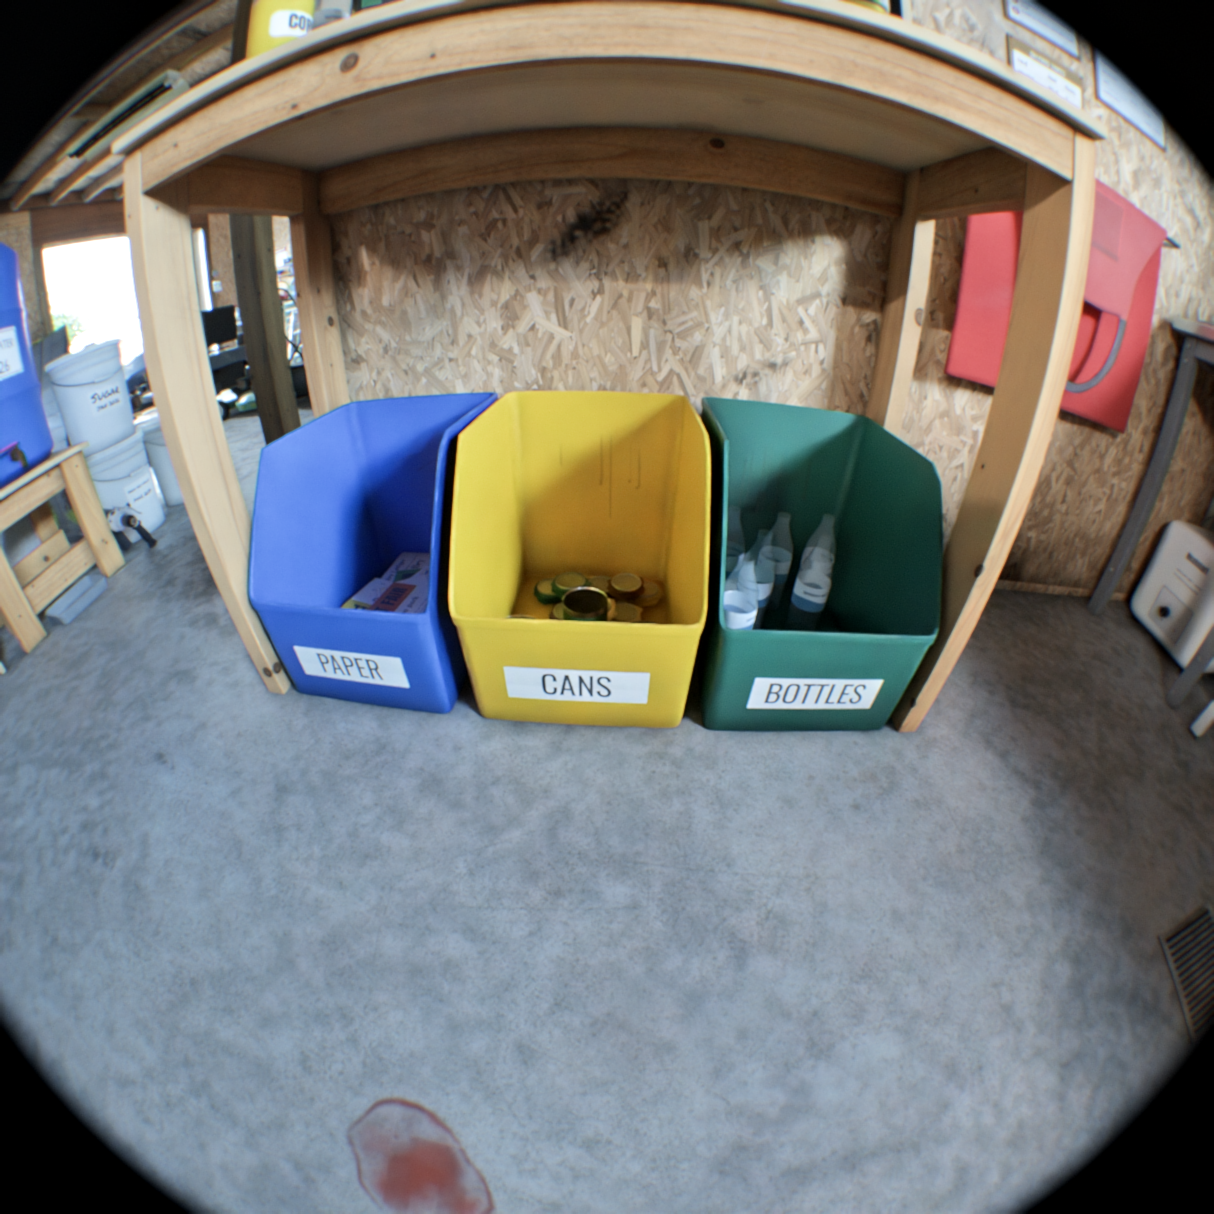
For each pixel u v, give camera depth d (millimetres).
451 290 768
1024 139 216
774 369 826
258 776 597
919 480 633
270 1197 155
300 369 2735
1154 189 363
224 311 2876
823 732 707
